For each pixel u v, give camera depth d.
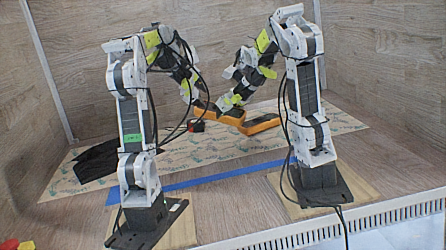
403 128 1.178
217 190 1.038
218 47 1.627
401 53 1.101
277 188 0.972
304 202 0.873
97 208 1.064
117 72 0.842
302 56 0.808
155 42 0.975
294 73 0.851
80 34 1.527
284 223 0.844
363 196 0.870
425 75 1.014
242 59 1.119
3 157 1.073
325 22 1.594
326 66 1.689
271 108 1.619
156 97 1.658
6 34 1.267
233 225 0.871
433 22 0.938
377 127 1.240
